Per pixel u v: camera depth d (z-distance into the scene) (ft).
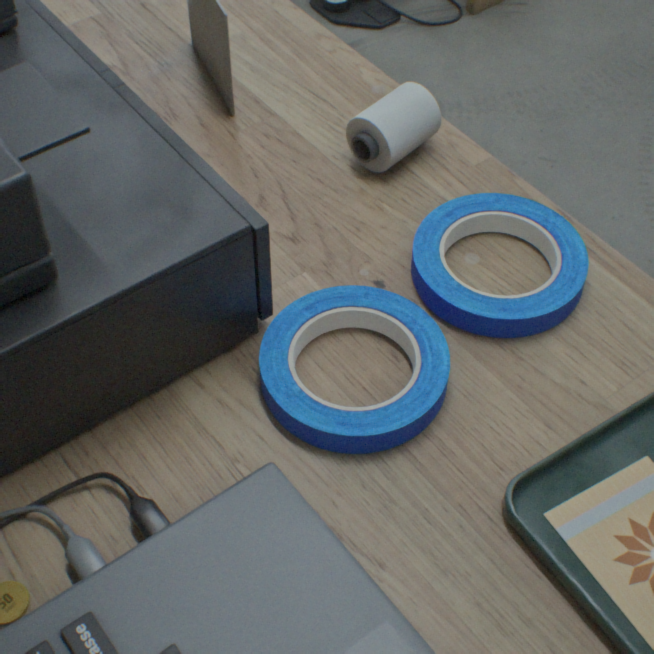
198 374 2.094
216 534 1.791
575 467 1.940
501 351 2.139
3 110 1.757
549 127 7.531
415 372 2.026
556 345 2.151
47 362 1.793
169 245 1.872
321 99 2.686
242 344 2.146
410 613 1.761
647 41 8.249
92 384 1.909
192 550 1.770
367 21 8.321
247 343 2.148
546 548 1.793
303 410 1.961
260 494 1.844
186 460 1.959
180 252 1.861
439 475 1.942
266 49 2.829
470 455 1.971
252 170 2.502
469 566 1.820
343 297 2.150
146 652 1.652
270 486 1.855
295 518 1.813
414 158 2.536
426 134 2.485
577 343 2.155
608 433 1.985
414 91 2.467
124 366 1.936
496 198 2.351
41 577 1.799
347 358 2.124
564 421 2.025
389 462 1.960
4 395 1.776
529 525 1.859
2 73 1.826
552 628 1.746
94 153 2.037
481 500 1.907
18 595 1.768
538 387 2.079
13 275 1.730
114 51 2.817
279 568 1.750
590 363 2.120
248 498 1.838
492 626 1.747
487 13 8.491
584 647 1.724
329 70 2.768
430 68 7.990
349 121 2.448
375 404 2.048
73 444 1.981
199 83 2.727
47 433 1.917
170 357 2.009
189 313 1.959
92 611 1.697
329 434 1.932
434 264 2.213
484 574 1.810
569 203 7.002
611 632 1.701
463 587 1.793
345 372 2.100
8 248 1.682
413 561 1.825
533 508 1.882
